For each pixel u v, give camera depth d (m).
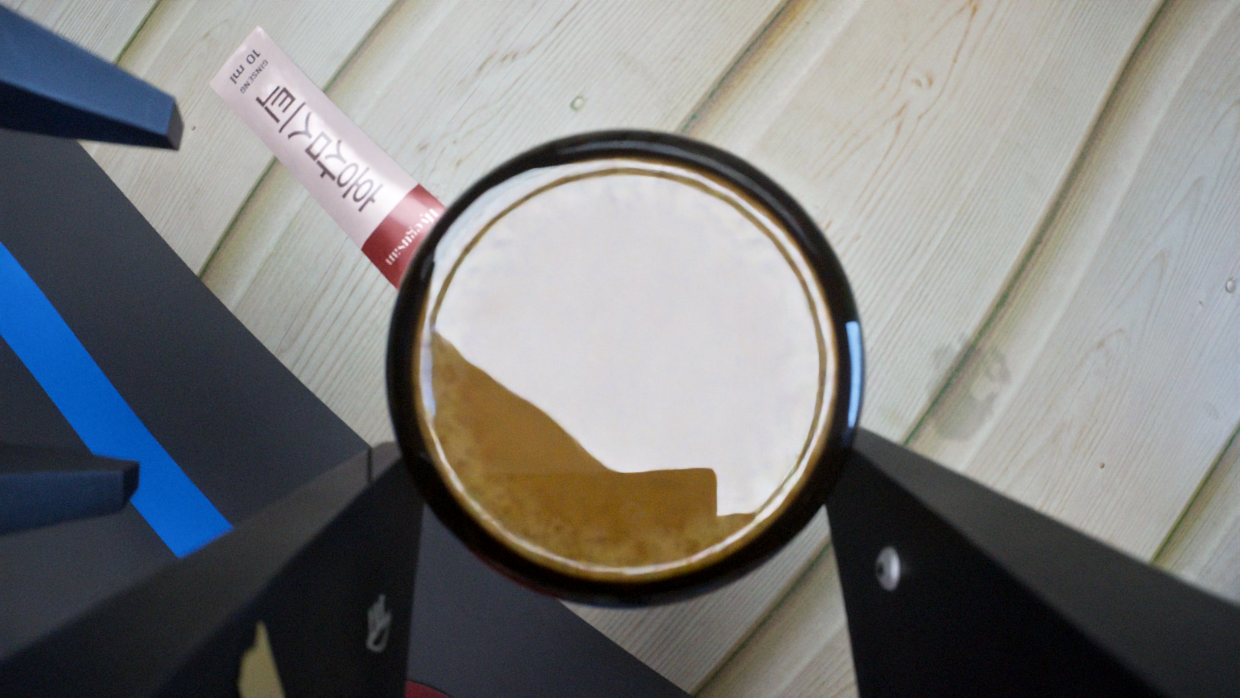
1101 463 0.200
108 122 0.083
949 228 0.208
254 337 0.232
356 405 0.224
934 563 0.077
